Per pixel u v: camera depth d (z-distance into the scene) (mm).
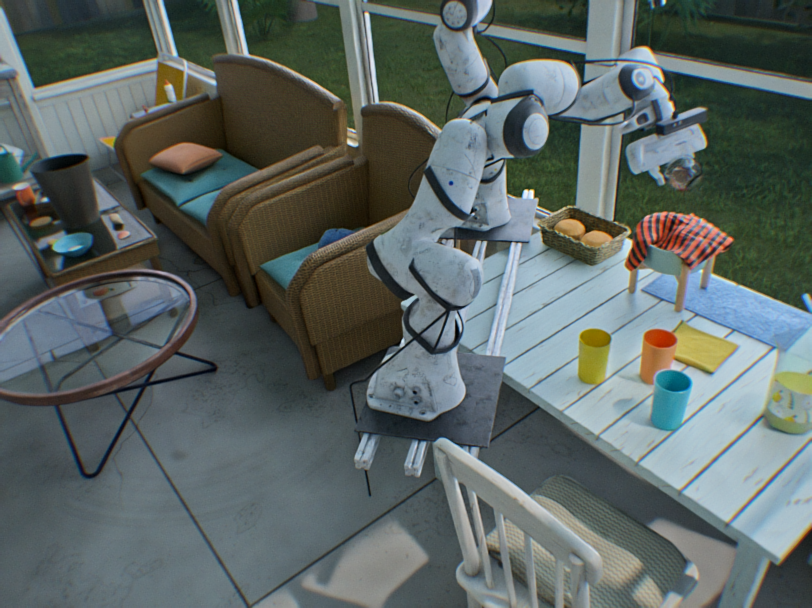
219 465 2425
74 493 2372
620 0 1804
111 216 3109
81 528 2242
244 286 2991
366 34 2852
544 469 2283
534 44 2139
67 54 8477
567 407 1493
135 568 2095
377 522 2163
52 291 2738
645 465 1335
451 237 2088
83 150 4850
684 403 1361
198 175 3681
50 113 4616
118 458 2496
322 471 2360
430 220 1282
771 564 1923
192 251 3779
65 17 10526
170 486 2362
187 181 3674
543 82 1324
